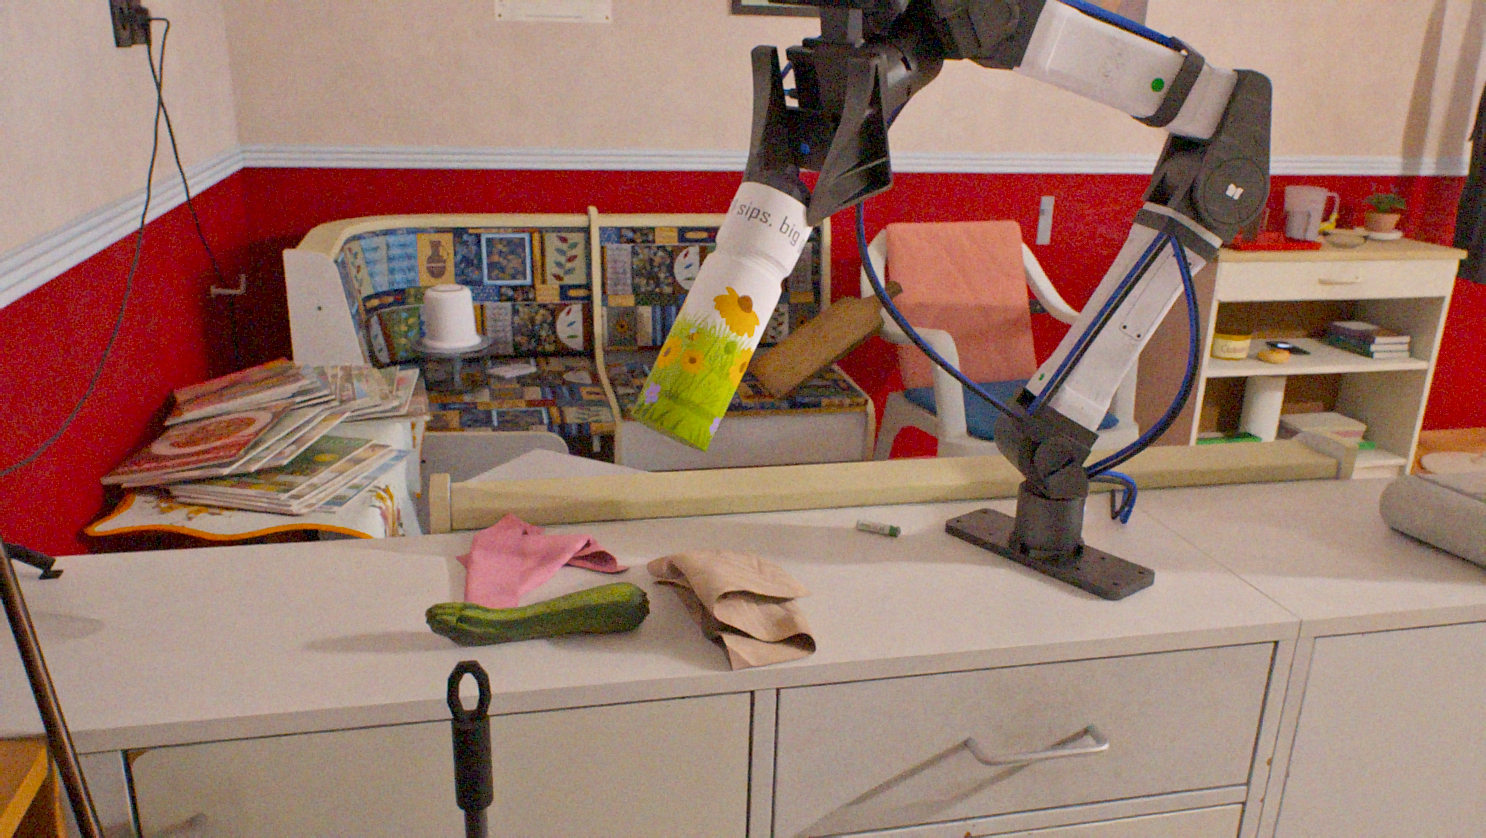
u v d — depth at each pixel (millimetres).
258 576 1023
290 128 2983
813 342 2913
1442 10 3608
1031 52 928
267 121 2966
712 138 3231
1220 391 3839
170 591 991
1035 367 3120
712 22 3132
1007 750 979
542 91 3092
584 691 868
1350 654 1031
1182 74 951
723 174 3270
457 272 3012
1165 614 1005
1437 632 1046
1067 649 956
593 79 3111
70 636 912
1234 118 953
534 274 3057
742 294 842
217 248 2665
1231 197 975
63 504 1602
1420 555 1143
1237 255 3277
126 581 1006
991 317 3074
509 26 3022
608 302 3109
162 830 830
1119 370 1036
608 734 887
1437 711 1078
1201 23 3445
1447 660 1060
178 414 2001
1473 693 1081
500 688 858
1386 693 1056
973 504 1239
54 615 944
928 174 3405
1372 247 3467
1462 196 3582
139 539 1948
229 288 2597
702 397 837
